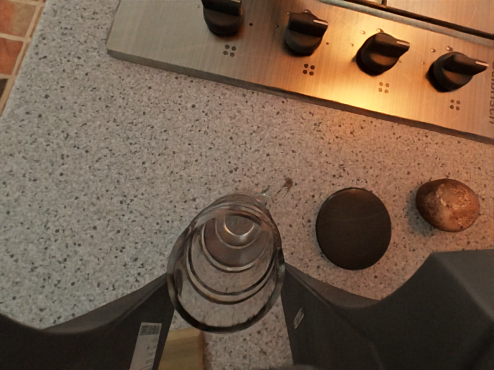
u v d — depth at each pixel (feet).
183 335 0.644
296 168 0.773
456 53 0.805
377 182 0.796
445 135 0.845
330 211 0.732
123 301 0.253
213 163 0.747
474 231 0.809
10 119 0.701
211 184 0.738
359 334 0.183
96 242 0.683
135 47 0.743
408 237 0.782
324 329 0.242
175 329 0.675
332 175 0.782
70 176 0.698
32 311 0.644
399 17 0.878
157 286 0.307
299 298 0.320
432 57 0.852
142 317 0.258
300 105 0.803
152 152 0.732
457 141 0.847
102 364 0.186
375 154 0.808
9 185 0.678
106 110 0.734
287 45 0.798
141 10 0.761
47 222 0.676
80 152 0.710
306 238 0.747
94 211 0.693
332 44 0.817
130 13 0.756
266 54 0.786
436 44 0.861
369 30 0.839
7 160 0.686
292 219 0.750
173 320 0.677
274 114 0.789
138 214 0.704
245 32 0.789
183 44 0.761
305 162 0.779
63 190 0.691
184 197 0.724
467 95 0.847
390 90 0.817
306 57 0.800
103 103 0.736
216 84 0.781
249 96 0.788
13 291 0.646
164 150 0.736
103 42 0.760
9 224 0.666
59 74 0.733
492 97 0.856
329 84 0.796
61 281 0.661
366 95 0.805
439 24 0.860
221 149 0.755
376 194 0.790
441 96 0.835
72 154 0.707
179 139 0.745
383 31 0.844
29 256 0.660
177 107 0.758
